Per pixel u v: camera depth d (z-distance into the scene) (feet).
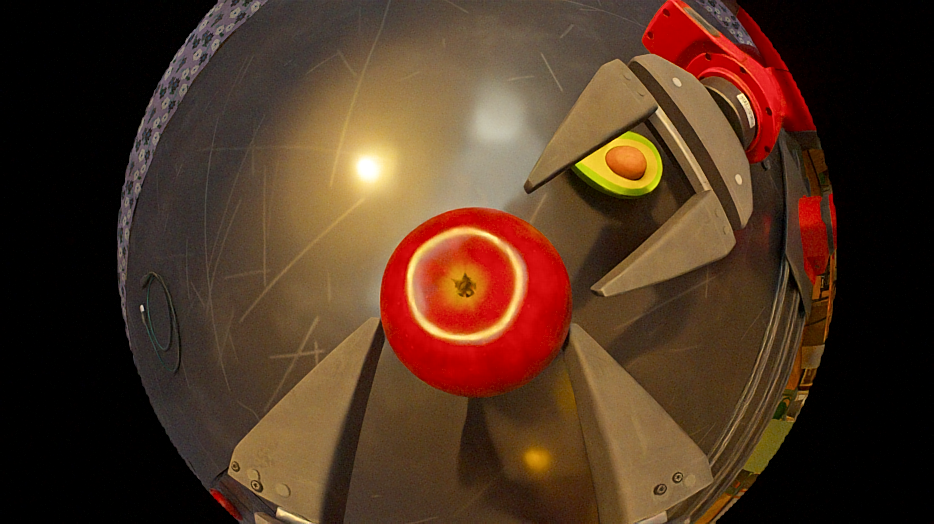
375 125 0.836
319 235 0.789
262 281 0.756
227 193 0.768
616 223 0.869
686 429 0.820
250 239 0.764
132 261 0.640
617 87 0.383
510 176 0.853
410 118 0.848
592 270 0.846
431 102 0.859
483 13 0.926
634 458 0.188
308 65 0.842
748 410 0.858
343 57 0.856
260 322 0.741
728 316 0.884
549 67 0.914
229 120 0.792
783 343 0.897
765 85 0.283
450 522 0.714
